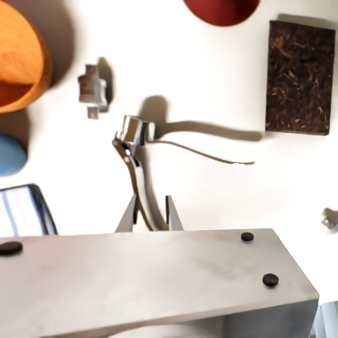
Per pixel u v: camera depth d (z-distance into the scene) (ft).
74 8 1.138
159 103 1.214
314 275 1.381
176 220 0.578
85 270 0.300
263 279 0.336
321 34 1.225
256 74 1.264
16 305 0.244
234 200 1.294
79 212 1.202
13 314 0.236
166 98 1.217
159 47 1.196
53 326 0.232
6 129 1.138
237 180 1.289
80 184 1.194
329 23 1.293
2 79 1.099
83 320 0.243
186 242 0.387
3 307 0.240
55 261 0.303
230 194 1.290
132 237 0.373
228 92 1.252
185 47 1.211
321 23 1.288
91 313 0.251
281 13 1.258
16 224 1.149
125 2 1.164
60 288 0.271
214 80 1.240
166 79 1.211
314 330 4.260
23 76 1.109
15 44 1.087
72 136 1.175
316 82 1.239
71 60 1.152
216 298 0.299
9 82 1.104
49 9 1.126
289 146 1.312
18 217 1.146
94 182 1.201
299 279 0.358
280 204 1.327
